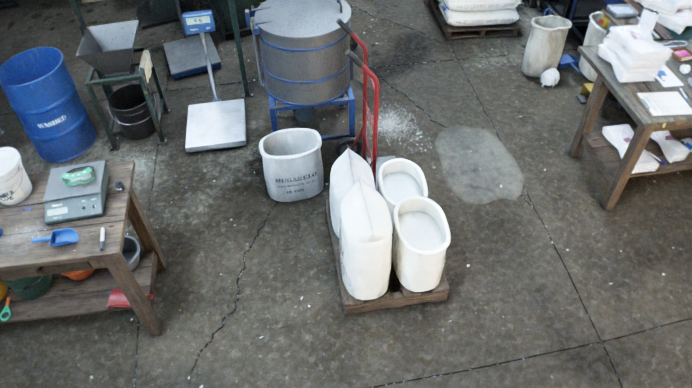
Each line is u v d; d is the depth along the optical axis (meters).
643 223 3.405
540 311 2.983
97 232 2.348
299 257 3.273
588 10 5.123
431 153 3.889
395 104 4.285
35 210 2.443
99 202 2.401
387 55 4.774
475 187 3.650
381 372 2.758
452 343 2.863
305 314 3.002
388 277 2.844
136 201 2.787
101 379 2.729
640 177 3.696
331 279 3.161
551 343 2.844
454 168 3.779
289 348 2.860
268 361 2.808
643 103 2.956
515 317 2.962
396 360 2.803
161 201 3.604
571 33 5.043
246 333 2.923
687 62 3.279
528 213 3.485
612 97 4.340
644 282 3.091
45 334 2.908
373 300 2.933
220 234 3.403
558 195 3.590
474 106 4.259
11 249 2.283
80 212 2.381
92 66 3.510
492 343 2.856
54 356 2.815
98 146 4.004
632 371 2.708
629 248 3.269
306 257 3.273
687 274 3.118
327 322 2.966
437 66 4.648
